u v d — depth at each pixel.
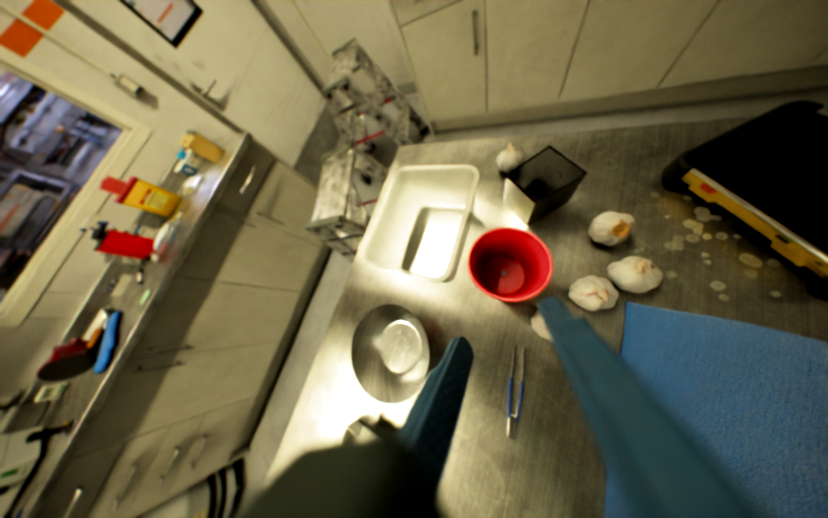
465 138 1.563
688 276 0.243
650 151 0.299
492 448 0.270
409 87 1.959
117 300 1.078
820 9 0.657
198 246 1.000
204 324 1.090
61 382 1.035
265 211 1.231
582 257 0.293
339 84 1.090
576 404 0.249
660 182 0.282
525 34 0.934
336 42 1.781
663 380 0.224
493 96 1.242
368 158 0.899
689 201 0.264
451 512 0.267
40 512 0.753
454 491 0.272
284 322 1.510
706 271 0.238
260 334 1.371
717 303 0.227
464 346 0.125
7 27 0.793
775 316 0.208
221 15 1.316
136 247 0.972
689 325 0.227
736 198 0.221
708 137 0.276
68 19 0.888
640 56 0.884
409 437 0.067
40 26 0.843
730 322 0.216
